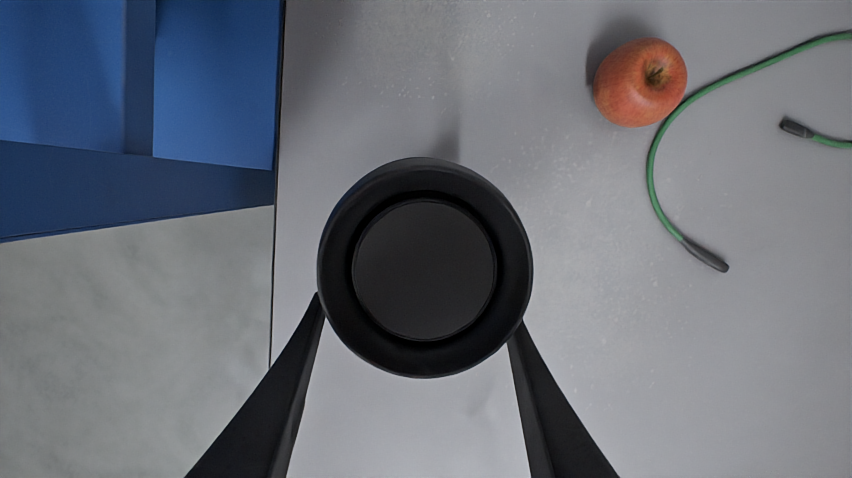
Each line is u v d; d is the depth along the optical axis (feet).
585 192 1.246
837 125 1.243
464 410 1.314
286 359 0.465
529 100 1.211
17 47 0.696
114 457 4.400
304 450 1.315
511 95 1.208
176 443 4.400
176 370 4.309
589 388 1.317
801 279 1.296
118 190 0.701
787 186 1.260
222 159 1.525
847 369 1.336
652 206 1.256
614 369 1.312
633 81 1.034
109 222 0.685
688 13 1.194
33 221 0.541
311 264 1.248
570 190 1.244
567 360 1.304
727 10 1.196
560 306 1.284
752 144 1.243
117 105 0.712
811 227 1.277
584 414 1.327
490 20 1.182
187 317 4.248
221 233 4.161
